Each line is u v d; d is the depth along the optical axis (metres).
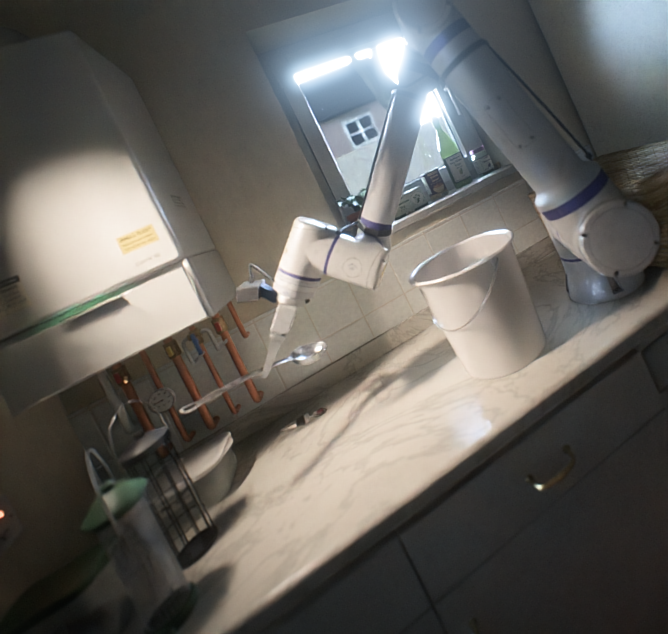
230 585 0.629
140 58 1.133
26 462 0.854
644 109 1.252
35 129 0.804
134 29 1.135
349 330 1.225
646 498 0.798
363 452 0.804
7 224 0.778
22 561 0.757
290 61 1.406
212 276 0.985
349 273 0.836
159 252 0.847
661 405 0.828
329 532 0.641
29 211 0.790
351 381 1.156
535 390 0.749
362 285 0.850
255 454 0.997
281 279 0.838
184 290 0.854
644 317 0.815
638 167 1.374
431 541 0.670
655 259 0.973
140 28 1.140
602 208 0.743
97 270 0.813
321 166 1.405
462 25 0.771
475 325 0.820
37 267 0.785
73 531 0.884
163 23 1.158
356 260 0.834
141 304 0.830
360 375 1.167
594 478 0.769
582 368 0.756
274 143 1.217
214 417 1.094
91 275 0.810
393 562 0.650
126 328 0.819
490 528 0.701
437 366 1.010
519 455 0.729
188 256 0.905
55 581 0.642
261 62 1.399
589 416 0.777
